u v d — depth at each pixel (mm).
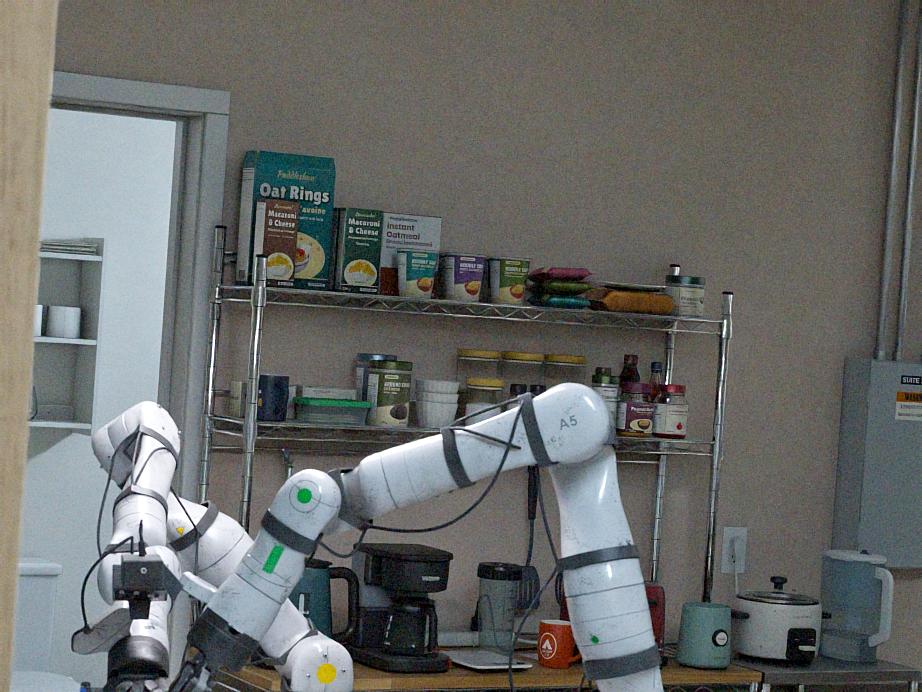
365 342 5268
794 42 5802
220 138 5063
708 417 5727
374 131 5256
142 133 7797
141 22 4979
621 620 2662
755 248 5772
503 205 5424
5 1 1038
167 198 7850
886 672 5426
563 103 5490
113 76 4955
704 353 5713
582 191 5525
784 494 5848
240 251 5029
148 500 3115
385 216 5157
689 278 5443
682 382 5686
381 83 5259
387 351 5296
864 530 5843
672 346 5613
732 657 5463
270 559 2709
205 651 2696
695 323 5696
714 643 5222
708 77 5683
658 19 5607
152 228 7829
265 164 5001
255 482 5153
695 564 5728
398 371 5029
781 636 5387
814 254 5860
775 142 5787
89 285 7643
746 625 5421
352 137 5230
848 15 5878
